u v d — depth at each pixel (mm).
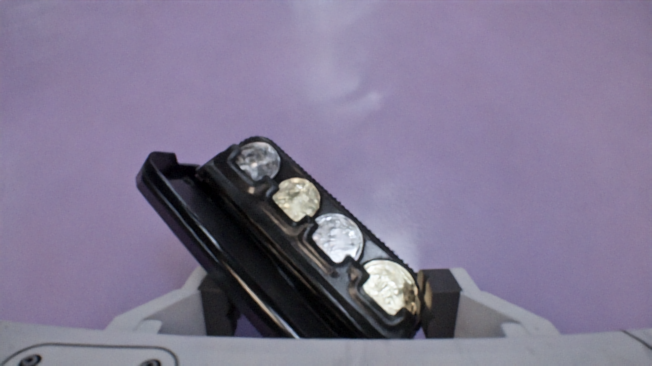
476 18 239
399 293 125
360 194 177
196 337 72
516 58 224
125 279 154
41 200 168
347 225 136
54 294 149
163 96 198
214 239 101
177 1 234
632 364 59
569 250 168
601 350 63
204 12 230
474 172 185
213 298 106
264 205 136
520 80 215
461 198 178
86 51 212
